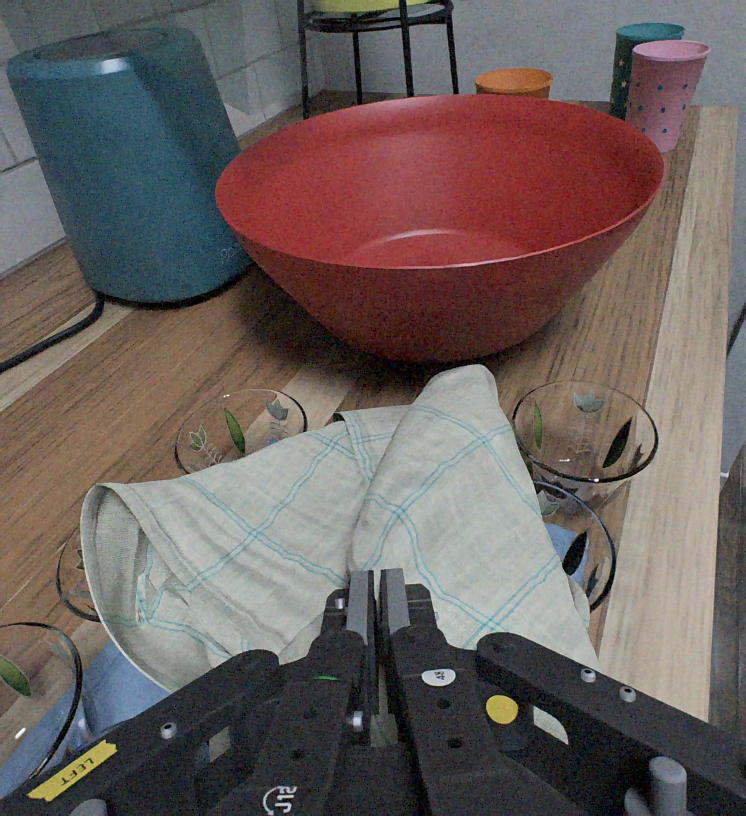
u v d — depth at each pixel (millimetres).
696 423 320
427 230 468
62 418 368
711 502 281
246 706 108
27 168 517
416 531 176
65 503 315
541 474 252
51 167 398
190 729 98
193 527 212
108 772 88
